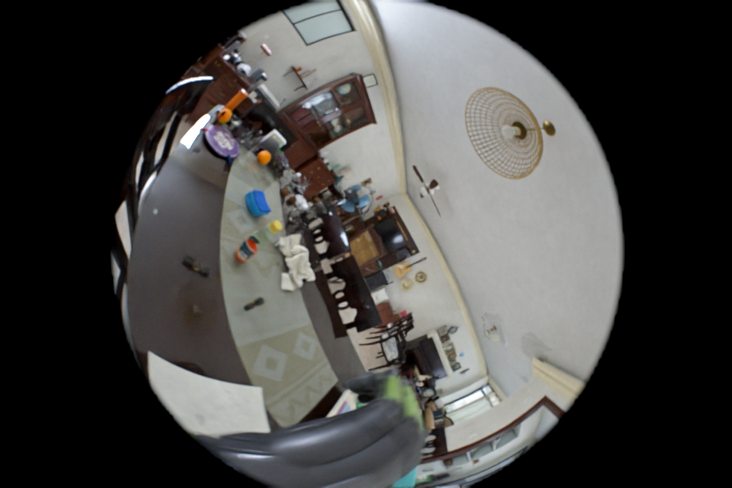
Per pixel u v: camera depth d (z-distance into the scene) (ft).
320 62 2.804
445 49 1.157
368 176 11.654
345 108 5.007
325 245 10.086
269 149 2.349
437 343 10.983
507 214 3.800
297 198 2.914
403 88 4.448
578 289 1.156
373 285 13.319
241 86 1.643
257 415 0.459
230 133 1.266
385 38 1.853
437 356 10.829
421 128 5.896
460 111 3.039
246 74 1.373
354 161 9.633
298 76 2.882
